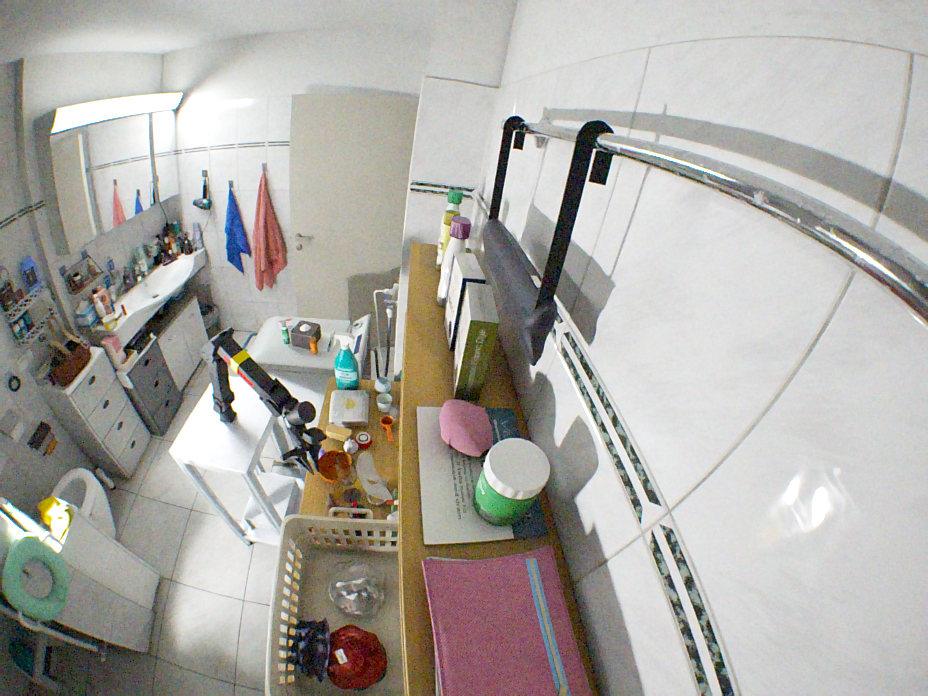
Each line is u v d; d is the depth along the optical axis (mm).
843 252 62
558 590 284
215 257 2317
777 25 94
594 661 235
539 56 522
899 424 63
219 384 901
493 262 452
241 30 1238
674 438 216
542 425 455
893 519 53
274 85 1661
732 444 164
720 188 115
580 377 365
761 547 124
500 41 750
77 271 1118
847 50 55
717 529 160
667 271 236
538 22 518
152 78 1259
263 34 1410
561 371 414
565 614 263
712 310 191
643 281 267
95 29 445
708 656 124
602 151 219
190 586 1079
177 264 1999
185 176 1868
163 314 1893
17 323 697
